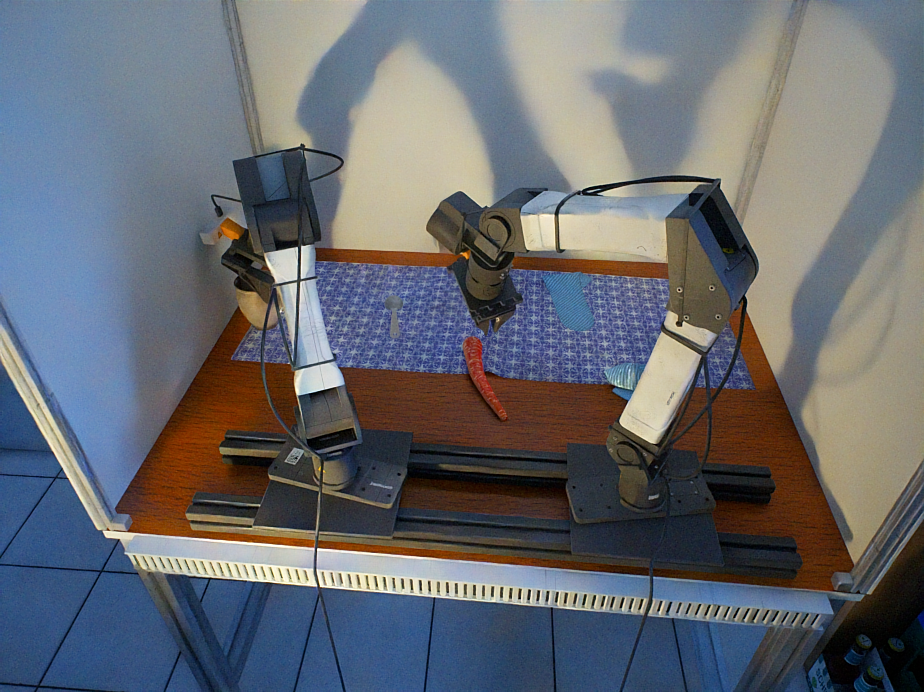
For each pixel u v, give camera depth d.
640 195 1.425
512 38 1.255
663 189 1.411
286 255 0.867
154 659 1.593
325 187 1.489
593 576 0.899
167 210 1.097
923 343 0.780
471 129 1.372
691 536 0.890
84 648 1.617
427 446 1.030
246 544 0.947
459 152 1.406
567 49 1.257
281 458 0.993
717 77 1.261
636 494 0.895
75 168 0.864
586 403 1.160
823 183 1.057
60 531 1.884
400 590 0.926
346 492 0.942
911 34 0.838
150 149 1.037
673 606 0.881
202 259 1.230
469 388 1.193
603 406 1.153
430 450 1.025
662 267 1.505
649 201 0.698
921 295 0.789
